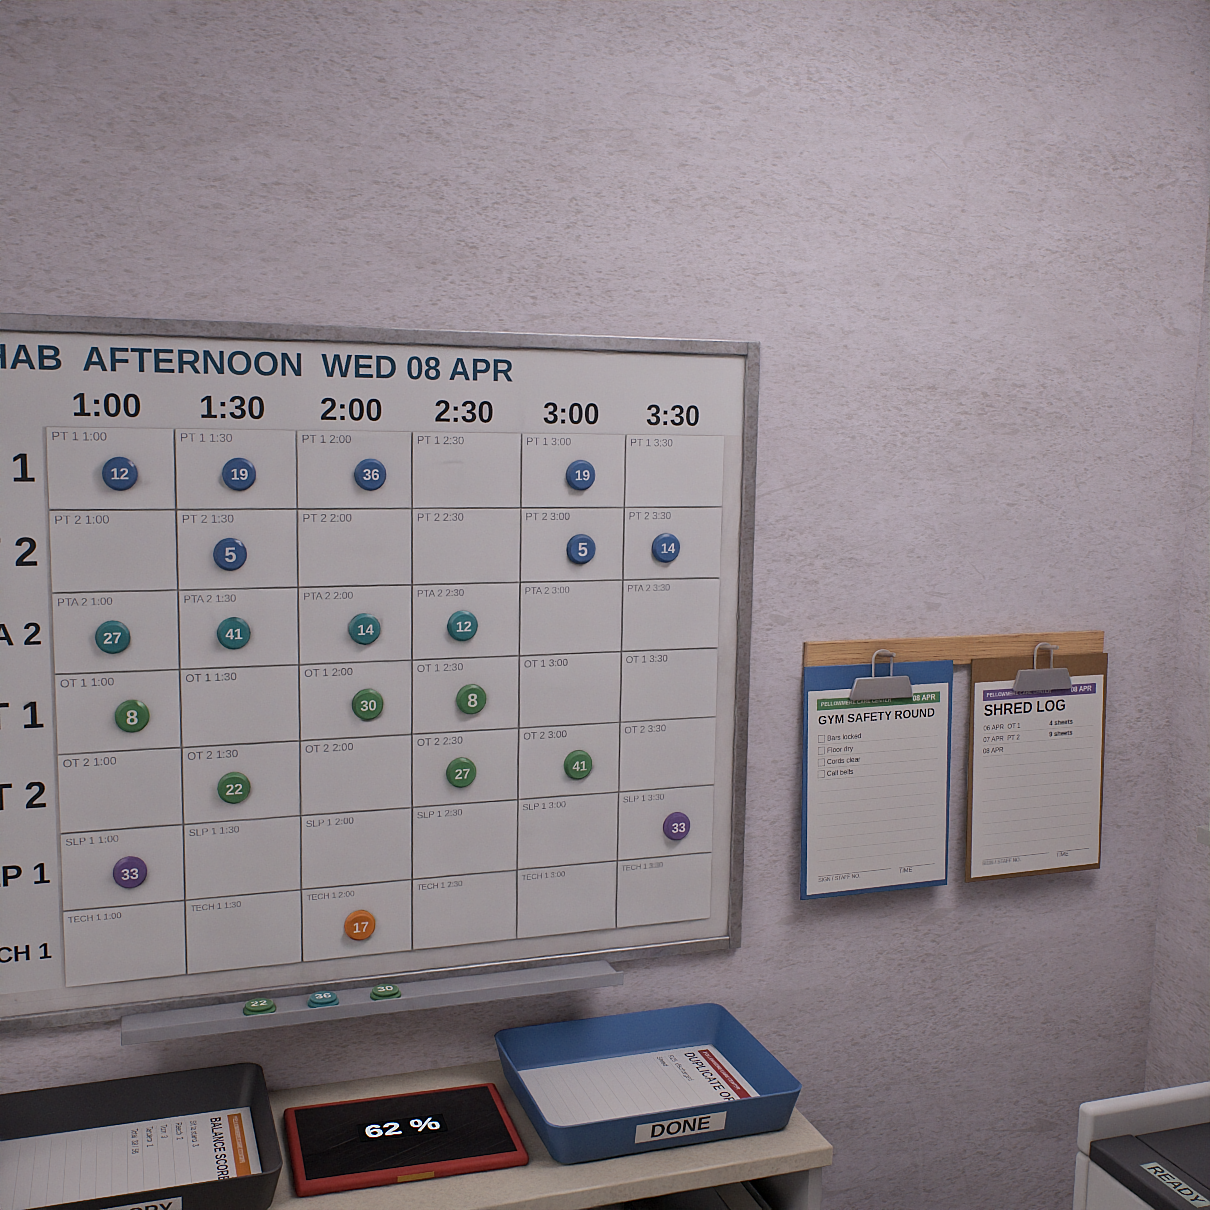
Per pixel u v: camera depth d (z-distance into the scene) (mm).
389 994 1693
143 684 1603
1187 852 2083
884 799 1932
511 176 1677
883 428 1884
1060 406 1971
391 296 1649
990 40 1860
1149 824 2120
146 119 1538
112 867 1619
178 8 1534
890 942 1997
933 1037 2043
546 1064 1796
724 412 1795
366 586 1675
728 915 1894
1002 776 1992
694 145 1746
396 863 1730
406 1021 1775
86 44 1509
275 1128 1530
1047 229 1926
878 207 1839
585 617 1768
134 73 1528
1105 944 2123
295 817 1681
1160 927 2142
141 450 1569
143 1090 1642
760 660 1870
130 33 1522
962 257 1889
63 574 1560
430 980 1758
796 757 1907
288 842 1682
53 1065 1640
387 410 1655
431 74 1631
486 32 1645
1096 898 2106
